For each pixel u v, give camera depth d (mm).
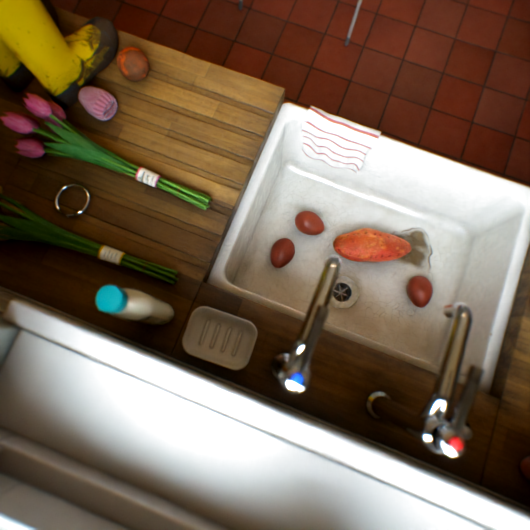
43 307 692
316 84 1810
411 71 1822
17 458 419
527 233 775
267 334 697
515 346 691
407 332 955
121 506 410
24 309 481
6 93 794
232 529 433
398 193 969
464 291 913
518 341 692
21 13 588
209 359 667
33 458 419
